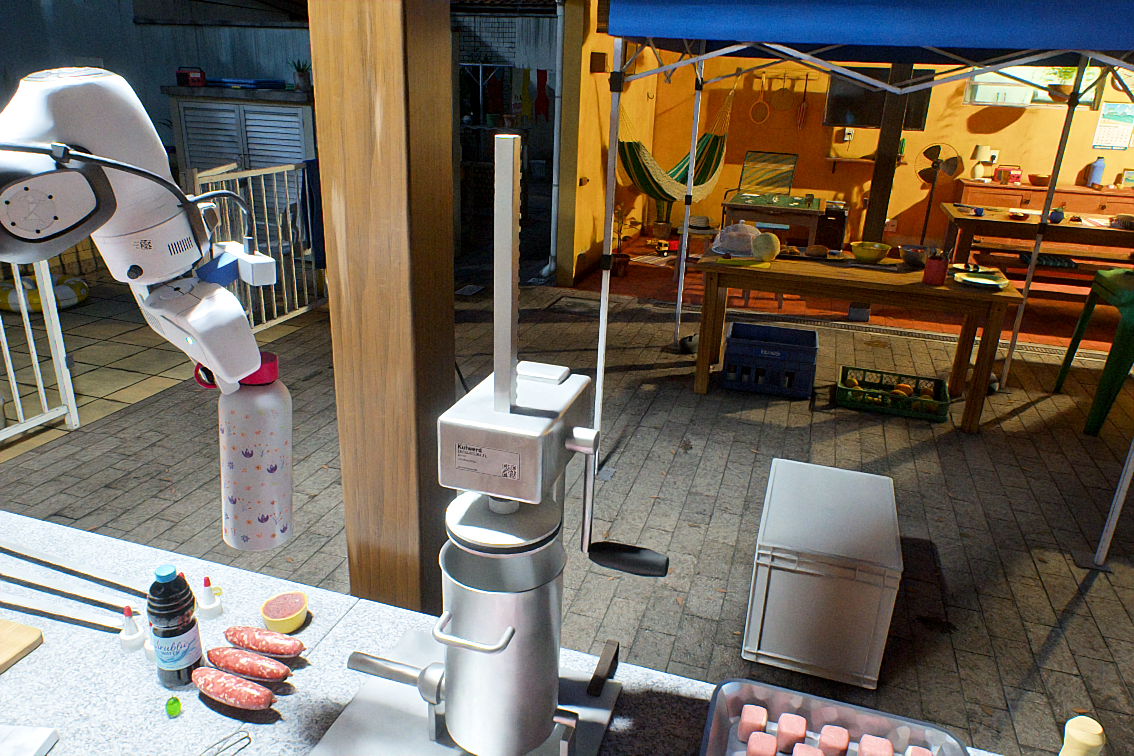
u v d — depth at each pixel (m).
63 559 1.268
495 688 0.843
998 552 3.105
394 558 1.281
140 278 0.721
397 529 1.259
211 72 7.729
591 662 1.118
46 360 4.670
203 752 0.929
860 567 2.249
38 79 0.633
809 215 6.405
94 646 1.110
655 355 5.171
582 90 6.224
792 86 8.348
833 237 8.391
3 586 1.228
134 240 0.701
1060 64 4.237
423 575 1.282
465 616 0.822
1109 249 7.583
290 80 7.502
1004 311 3.937
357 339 1.162
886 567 2.219
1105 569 3.011
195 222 0.735
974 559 3.051
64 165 0.629
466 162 7.860
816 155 8.499
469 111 13.598
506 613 0.809
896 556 2.273
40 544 1.337
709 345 4.454
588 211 6.875
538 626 0.832
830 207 8.355
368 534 1.281
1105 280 4.302
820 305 6.507
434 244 1.150
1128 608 2.794
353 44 1.014
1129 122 7.566
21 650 1.078
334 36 1.019
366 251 1.109
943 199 8.269
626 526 3.181
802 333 4.756
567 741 0.900
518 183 0.722
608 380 4.713
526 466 0.761
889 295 4.098
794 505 2.527
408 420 1.182
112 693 1.029
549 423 0.773
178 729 0.978
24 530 1.375
